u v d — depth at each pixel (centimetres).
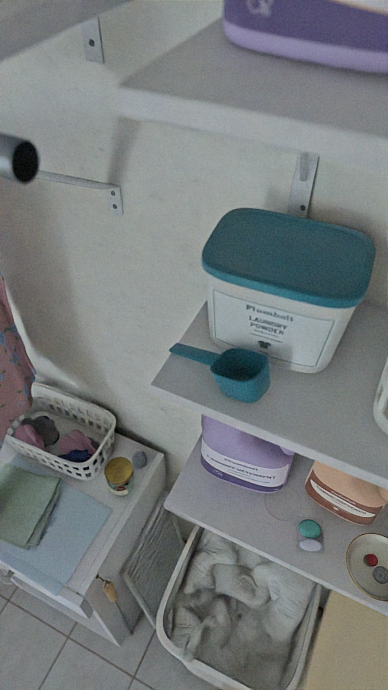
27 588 157.2
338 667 99.8
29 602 161.4
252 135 27.2
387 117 25.8
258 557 119.5
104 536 106.2
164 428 113.7
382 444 47.6
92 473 111.9
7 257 92.3
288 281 44.9
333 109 26.5
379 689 97.3
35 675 147.7
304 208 55.7
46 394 131.6
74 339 103.1
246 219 51.6
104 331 95.4
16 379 100.7
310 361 51.2
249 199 58.9
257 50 32.6
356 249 48.1
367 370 53.9
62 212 76.1
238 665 110.4
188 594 117.1
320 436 48.2
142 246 73.3
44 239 83.1
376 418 48.6
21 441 109.2
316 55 30.5
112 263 79.4
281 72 30.3
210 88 28.6
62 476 115.8
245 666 111.3
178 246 69.9
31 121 65.8
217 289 48.2
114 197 68.2
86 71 56.6
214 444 72.3
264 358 49.4
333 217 55.5
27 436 119.1
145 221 69.4
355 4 27.6
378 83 29.1
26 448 112.0
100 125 61.1
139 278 79.0
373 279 59.0
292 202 56.0
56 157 68.4
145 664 149.7
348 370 53.9
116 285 83.1
